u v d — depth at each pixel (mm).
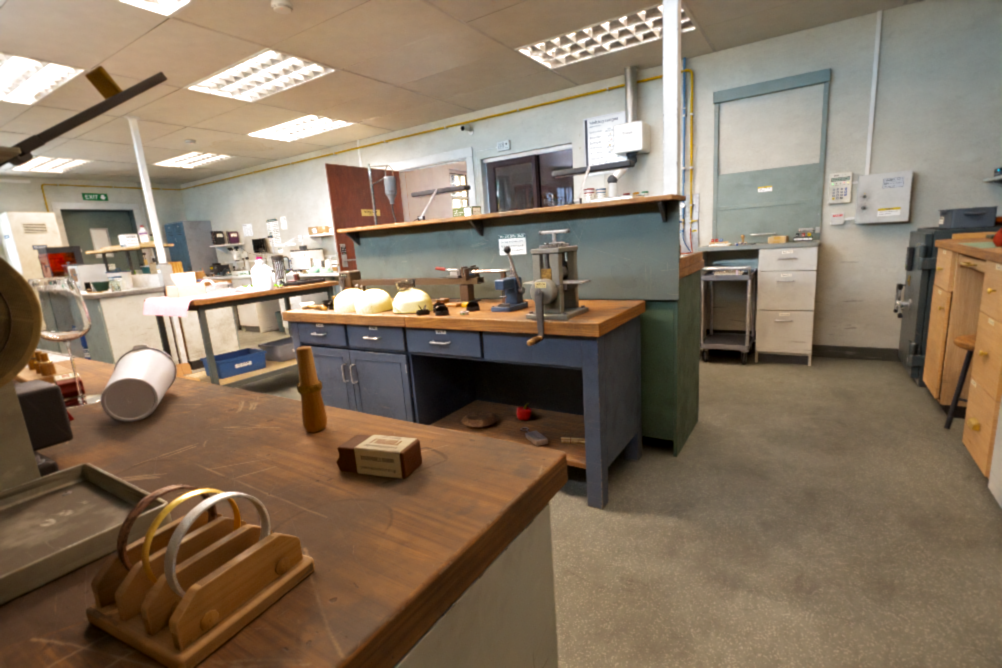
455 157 5458
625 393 2184
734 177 4030
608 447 2031
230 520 373
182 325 5011
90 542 394
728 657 1291
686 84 4090
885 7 3312
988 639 1288
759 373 3661
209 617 298
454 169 7273
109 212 8036
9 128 4642
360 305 2531
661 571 1631
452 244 2861
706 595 1512
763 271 3996
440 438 598
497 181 5332
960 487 1992
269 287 3890
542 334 1927
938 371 2660
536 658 499
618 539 1816
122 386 731
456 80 4185
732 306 4263
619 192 4580
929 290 3014
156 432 691
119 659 297
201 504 313
